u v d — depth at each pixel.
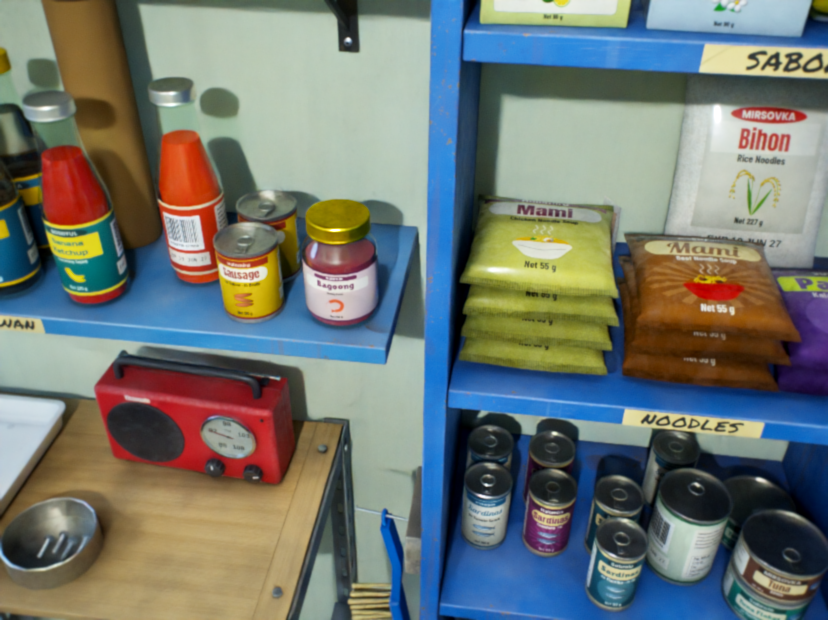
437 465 0.748
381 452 1.139
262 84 0.844
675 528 0.854
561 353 0.703
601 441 1.073
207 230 0.779
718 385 0.684
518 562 0.917
